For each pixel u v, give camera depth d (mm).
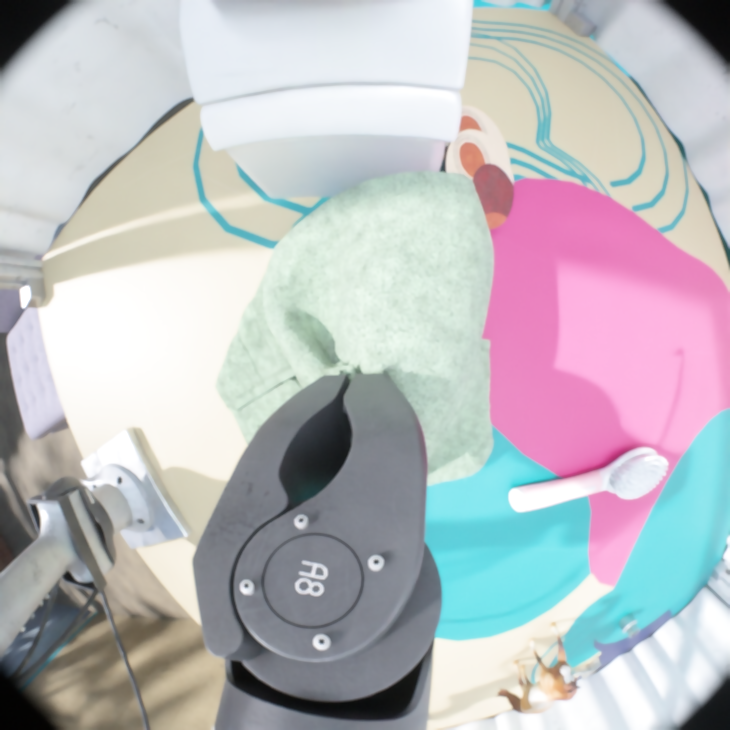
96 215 278
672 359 251
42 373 763
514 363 268
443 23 79
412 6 72
